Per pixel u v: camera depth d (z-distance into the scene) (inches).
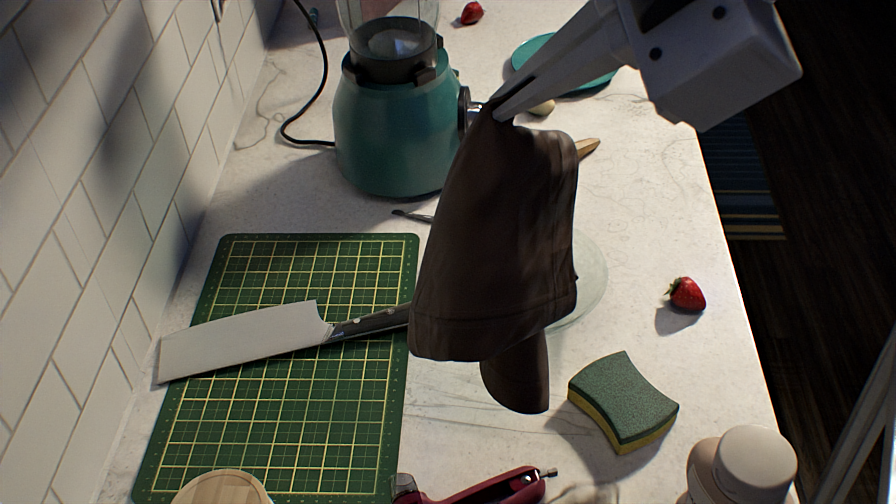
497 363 23.03
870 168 97.91
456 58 50.72
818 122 104.70
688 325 34.96
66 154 28.39
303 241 39.45
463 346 20.78
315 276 37.75
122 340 32.55
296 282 37.53
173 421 32.40
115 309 31.96
